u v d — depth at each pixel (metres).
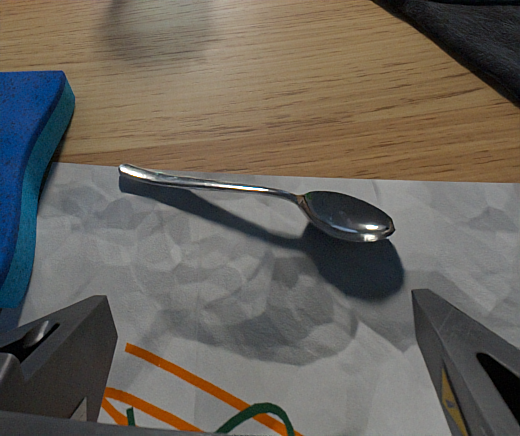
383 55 0.201
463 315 0.076
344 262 0.127
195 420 0.101
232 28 0.236
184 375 0.109
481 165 0.146
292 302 0.120
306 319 0.116
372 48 0.206
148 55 0.226
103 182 0.164
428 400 0.097
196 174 0.162
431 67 0.190
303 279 0.125
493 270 0.118
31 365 0.070
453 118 0.165
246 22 0.238
